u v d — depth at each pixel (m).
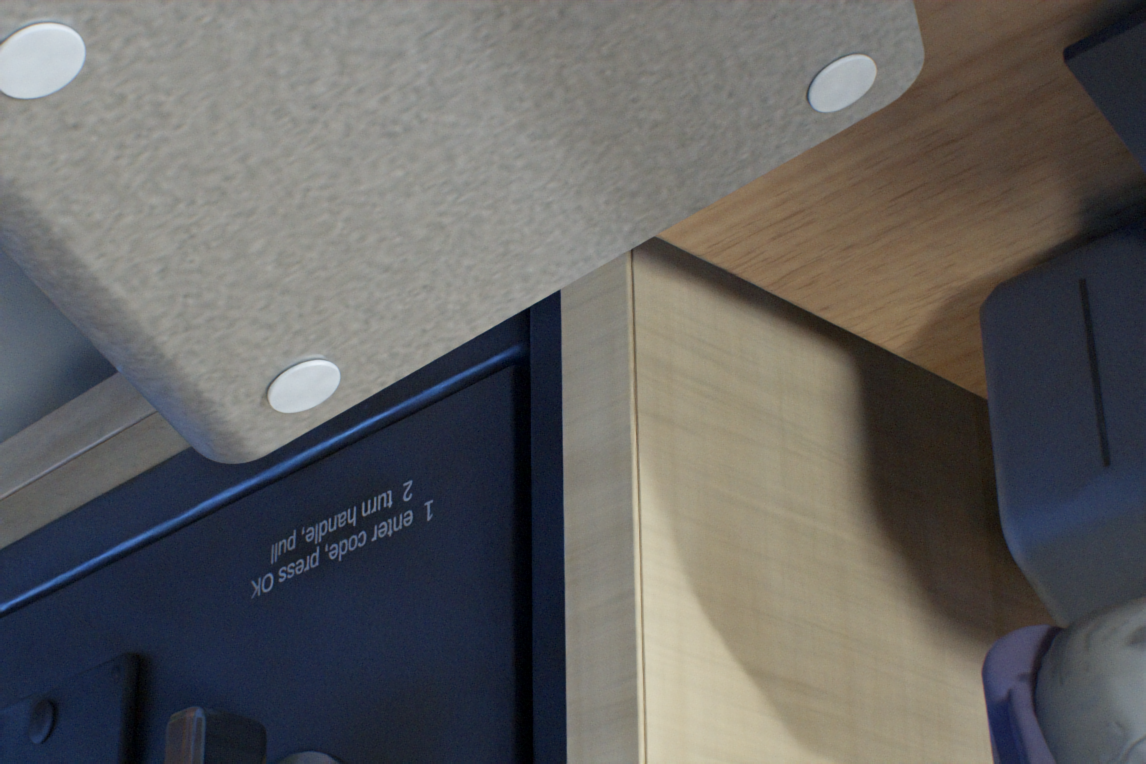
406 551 0.501
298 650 0.520
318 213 0.213
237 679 0.535
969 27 0.320
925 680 0.434
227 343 0.223
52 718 0.584
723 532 0.405
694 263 0.427
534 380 0.487
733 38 0.219
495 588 0.474
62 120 0.187
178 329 0.217
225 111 0.196
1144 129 0.320
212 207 0.205
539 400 0.484
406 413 0.522
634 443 0.397
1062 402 0.353
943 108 0.339
